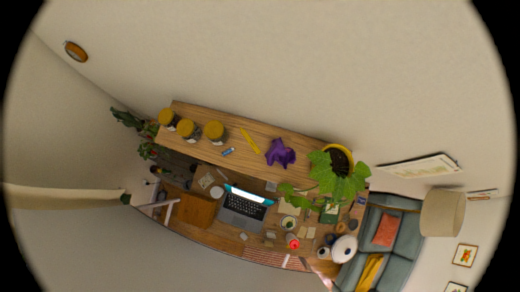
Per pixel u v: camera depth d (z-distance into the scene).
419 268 0.732
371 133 0.367
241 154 0.533
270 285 0.605
